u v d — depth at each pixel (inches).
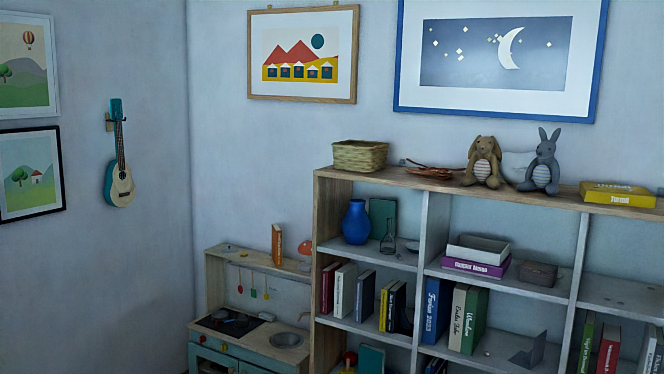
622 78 69.98
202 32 106.11
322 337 91.35
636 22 67.94
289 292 106.02
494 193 68.60
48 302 88.15
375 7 86.25
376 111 89.59
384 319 82.58
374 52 87.80
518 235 80.59
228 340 100.74
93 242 94.79
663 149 68.99
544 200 65.37
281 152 101.39
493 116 78.74
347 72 90.15
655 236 70.92
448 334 82.70
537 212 78.51
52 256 87.78
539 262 73.20
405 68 84.70
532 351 71.98
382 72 87.73
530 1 73.38
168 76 105.49
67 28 84.67
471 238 80.44
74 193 90.01
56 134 84.71
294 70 95.56
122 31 94.24
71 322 92.71
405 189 88.95
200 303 121.07
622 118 70.86
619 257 73.75
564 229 76.95
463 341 76.33
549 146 67.77
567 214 76.36
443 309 80.95
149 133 103.13
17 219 80.64
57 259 88.69
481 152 72.32
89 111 90.50
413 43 83.25
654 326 66.63
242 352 100.27
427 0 80.84
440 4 79.94
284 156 101.19
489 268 72.56
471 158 73.46
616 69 70.15
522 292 69.13
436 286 76.97
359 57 89.37
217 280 112.58
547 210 77.71
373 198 88.59
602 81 71.29
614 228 73.42
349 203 85.45
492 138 72.41
